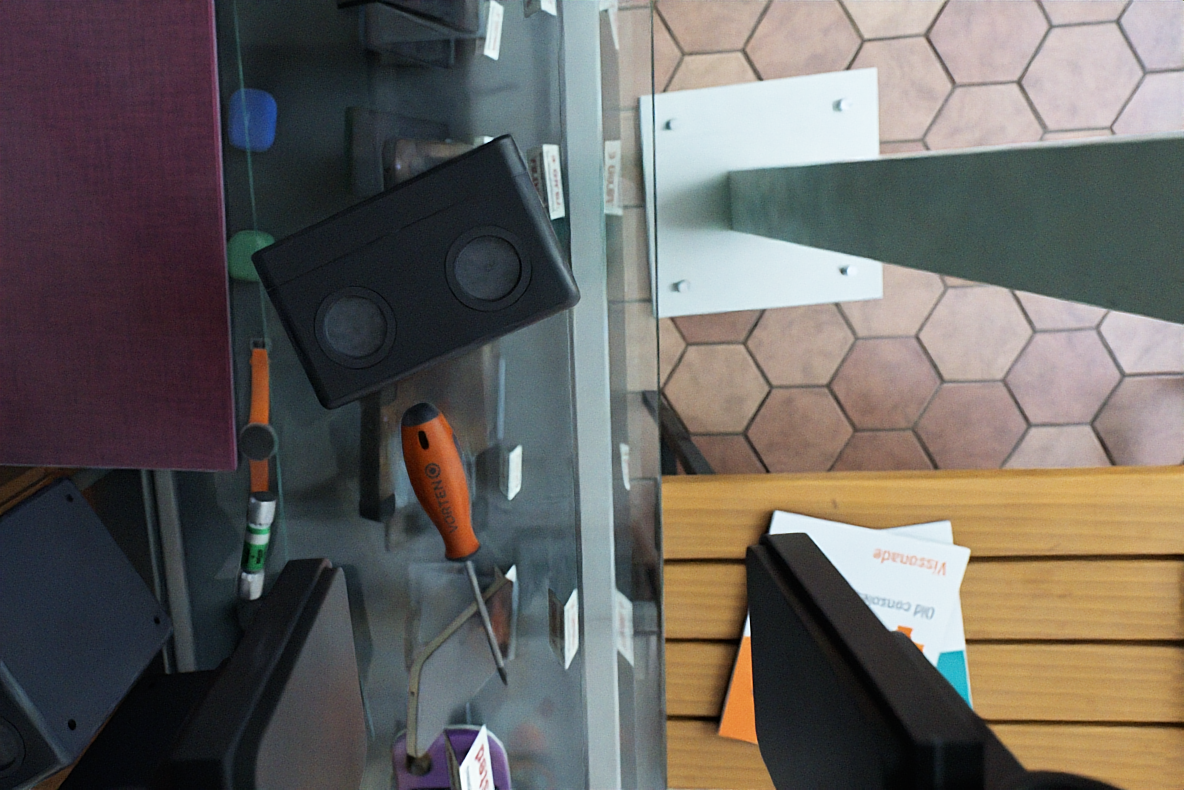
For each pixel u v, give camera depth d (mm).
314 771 85
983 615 849
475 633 540
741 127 1220
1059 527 826
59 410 382
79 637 340
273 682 79
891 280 1244
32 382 381
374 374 264
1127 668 841
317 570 100
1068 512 822
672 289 1269
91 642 344
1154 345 1218
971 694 863
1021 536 831
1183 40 1149
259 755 70
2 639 306
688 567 875
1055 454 1259
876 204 739
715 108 1219
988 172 561
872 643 73
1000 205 551
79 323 374
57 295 373
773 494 852
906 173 678
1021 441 1263
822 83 1198
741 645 872
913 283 1241
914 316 1248
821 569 87
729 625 880
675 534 870
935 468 1285
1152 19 1149
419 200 254
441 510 350
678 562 884
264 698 77
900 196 692
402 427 352
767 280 1251
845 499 845
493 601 562
